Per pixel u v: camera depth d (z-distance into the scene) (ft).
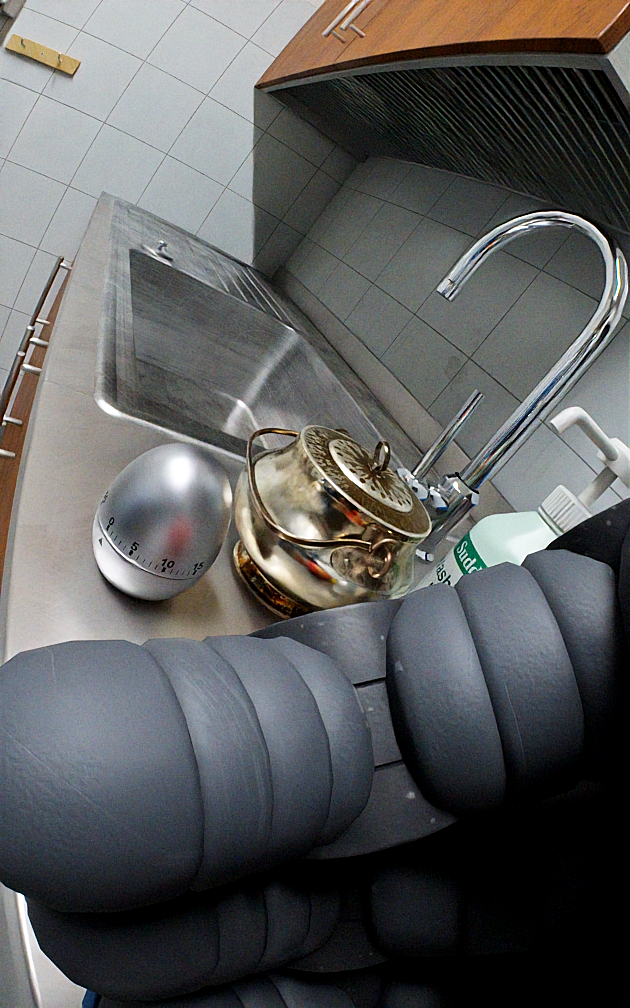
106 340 1.334
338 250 4.006
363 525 0.801
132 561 0.661
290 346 3.194
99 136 3.278
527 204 2.499
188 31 2.847
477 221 2.797
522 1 0.998
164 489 0.642
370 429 2.439
